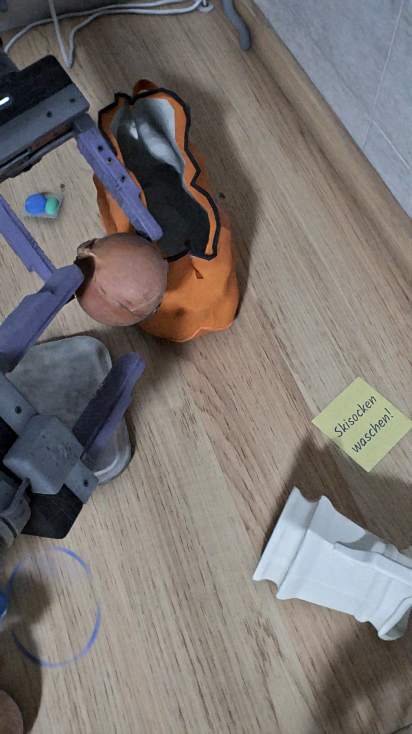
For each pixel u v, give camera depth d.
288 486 0.583
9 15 0.913
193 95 0.849
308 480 0.586
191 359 0.649
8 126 0.423
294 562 0.464
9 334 0.363
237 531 0.563
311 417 0.617
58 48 0.903
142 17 0.938
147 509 0.574
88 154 0.454
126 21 0.933
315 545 0.466
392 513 0.570
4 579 0.544
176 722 0.490
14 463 0.329
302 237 0.727
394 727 0.487
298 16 0.767
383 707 0.494
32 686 0.502
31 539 0.561
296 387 0.633
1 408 0.338
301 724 0.489
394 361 0.647
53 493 0.340
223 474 0.589
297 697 0.498
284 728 0.487
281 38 0.834
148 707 0.495
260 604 0.533
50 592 0.538
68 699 0.498
